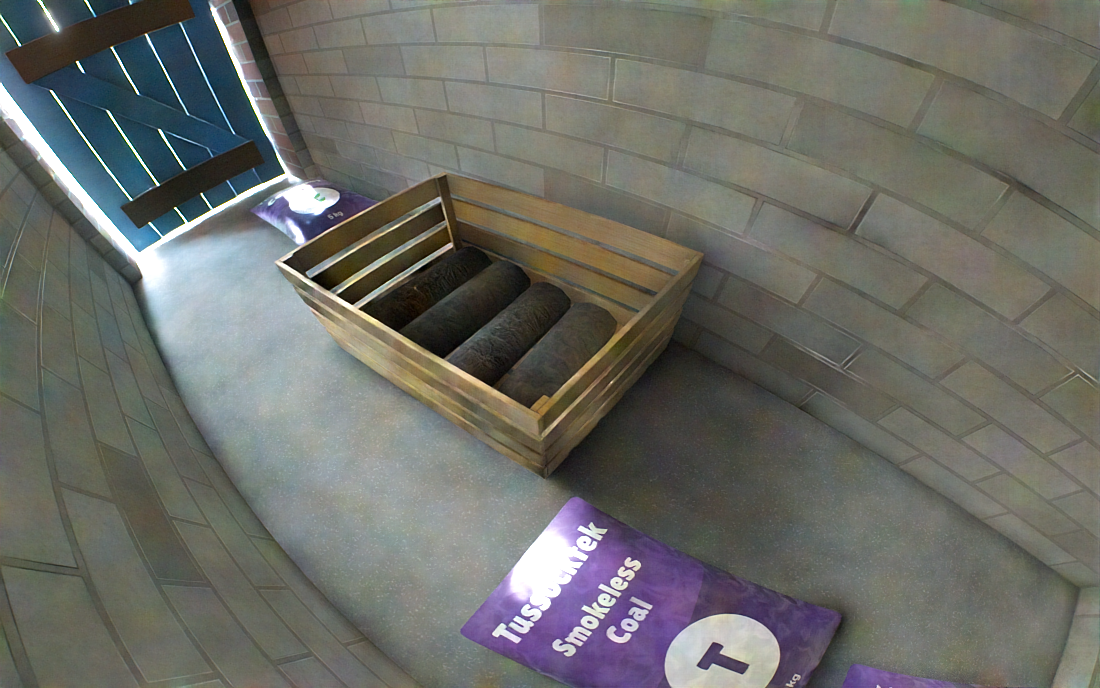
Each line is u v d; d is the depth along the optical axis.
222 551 0.382
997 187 0.242
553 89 0.480
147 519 0.306
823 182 0.369
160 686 0.148
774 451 0.623
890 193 0.326
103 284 0.702
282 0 0.572
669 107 0.410
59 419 0.281
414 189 0.669
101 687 0.112
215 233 1.073
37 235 0.464
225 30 0.727
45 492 0.199
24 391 0.248
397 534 0.552
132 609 0.190
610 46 0.379
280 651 0.291
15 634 0.093
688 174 0.474
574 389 0.422
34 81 0.444
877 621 0.439
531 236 0.711
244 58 0.800
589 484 0.600
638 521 0.564
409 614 0.480
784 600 0.423
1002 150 0.216
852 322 0.477
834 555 0.511
